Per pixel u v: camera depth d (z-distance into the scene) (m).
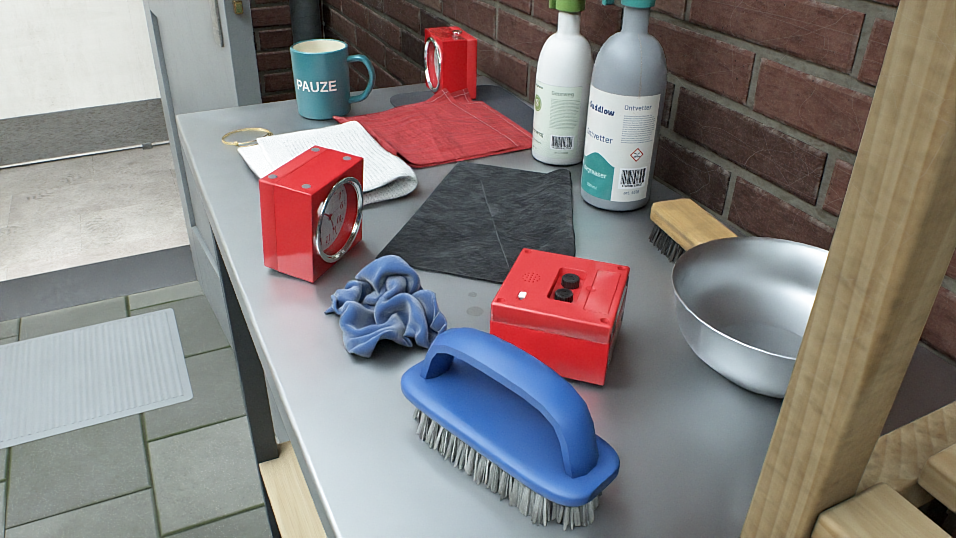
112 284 2.276
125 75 3.057
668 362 0.577
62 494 1.553
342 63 1.005
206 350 2.004
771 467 0.313
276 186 0.626
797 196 0.699
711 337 0.513
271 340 0.590
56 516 1.502
